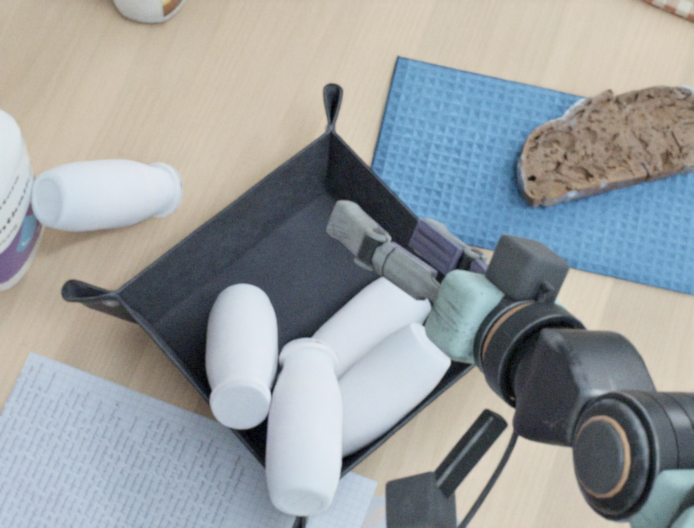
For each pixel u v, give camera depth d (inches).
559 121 43.66
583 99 44.12
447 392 41.62
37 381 41.21
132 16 44.68
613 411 23.61
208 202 43.25
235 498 40.34
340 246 42.86
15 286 42.15
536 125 44.41
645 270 42.98
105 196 39.93
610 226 43.40
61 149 43.63
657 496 22.99
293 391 37.85
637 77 45.19
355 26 45.39
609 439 23.40
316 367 38.42
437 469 26.99
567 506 40.67
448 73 44.91
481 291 26.70
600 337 25.54
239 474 40.57
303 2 45.60
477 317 26.72
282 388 38.12
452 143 44.09
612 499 23.51
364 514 40.34
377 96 44.62
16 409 40.92
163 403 41.15
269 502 40.34
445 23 45.55
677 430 23.33
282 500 37.05
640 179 43.47
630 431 23.27
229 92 44.47
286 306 42.16
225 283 42.32
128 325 41.90
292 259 42.66
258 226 42.31
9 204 38.43
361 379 38.87
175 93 44.39
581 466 23.88
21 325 41.77
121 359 41.56
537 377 25.40
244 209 41.37
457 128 44.27
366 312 40.30
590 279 42.93
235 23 45.26
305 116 44.30
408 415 39.42
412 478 27.05
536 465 41.02
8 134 37.35
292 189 42.28
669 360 42.20
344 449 39.37
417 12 45.64
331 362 39.01
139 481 40.39
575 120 43.80
